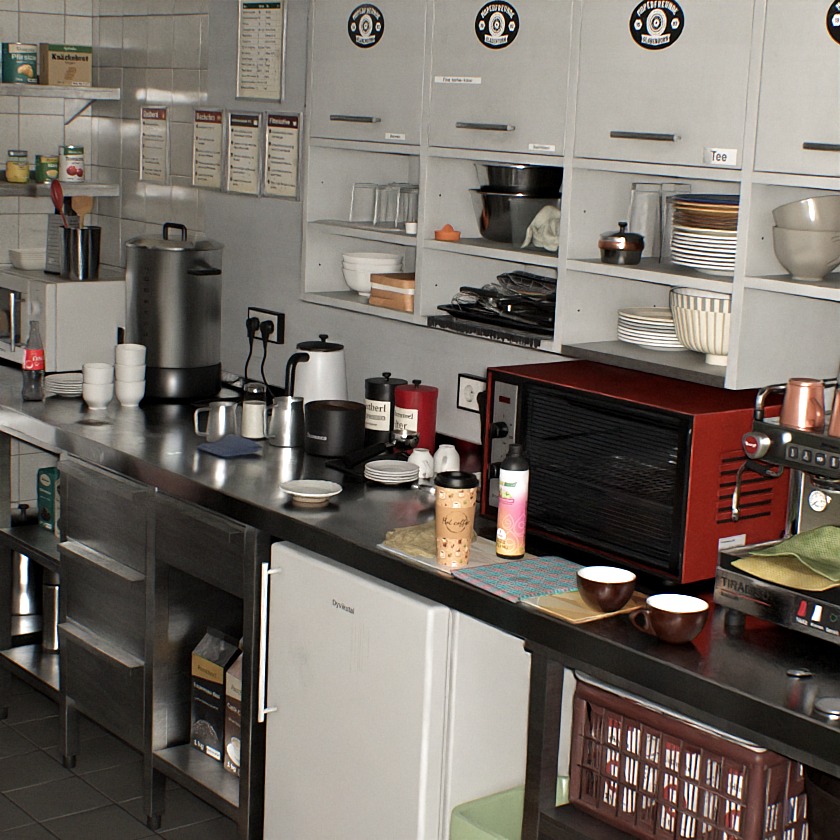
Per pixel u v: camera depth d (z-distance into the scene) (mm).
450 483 3005
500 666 3233
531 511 3248
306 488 3539
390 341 4216
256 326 4639
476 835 3099
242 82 4640
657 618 2646
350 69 3754
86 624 4177
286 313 4572
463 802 3234
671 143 3017
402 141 3628
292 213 4511
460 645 3159
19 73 4977
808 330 3041
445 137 3513
